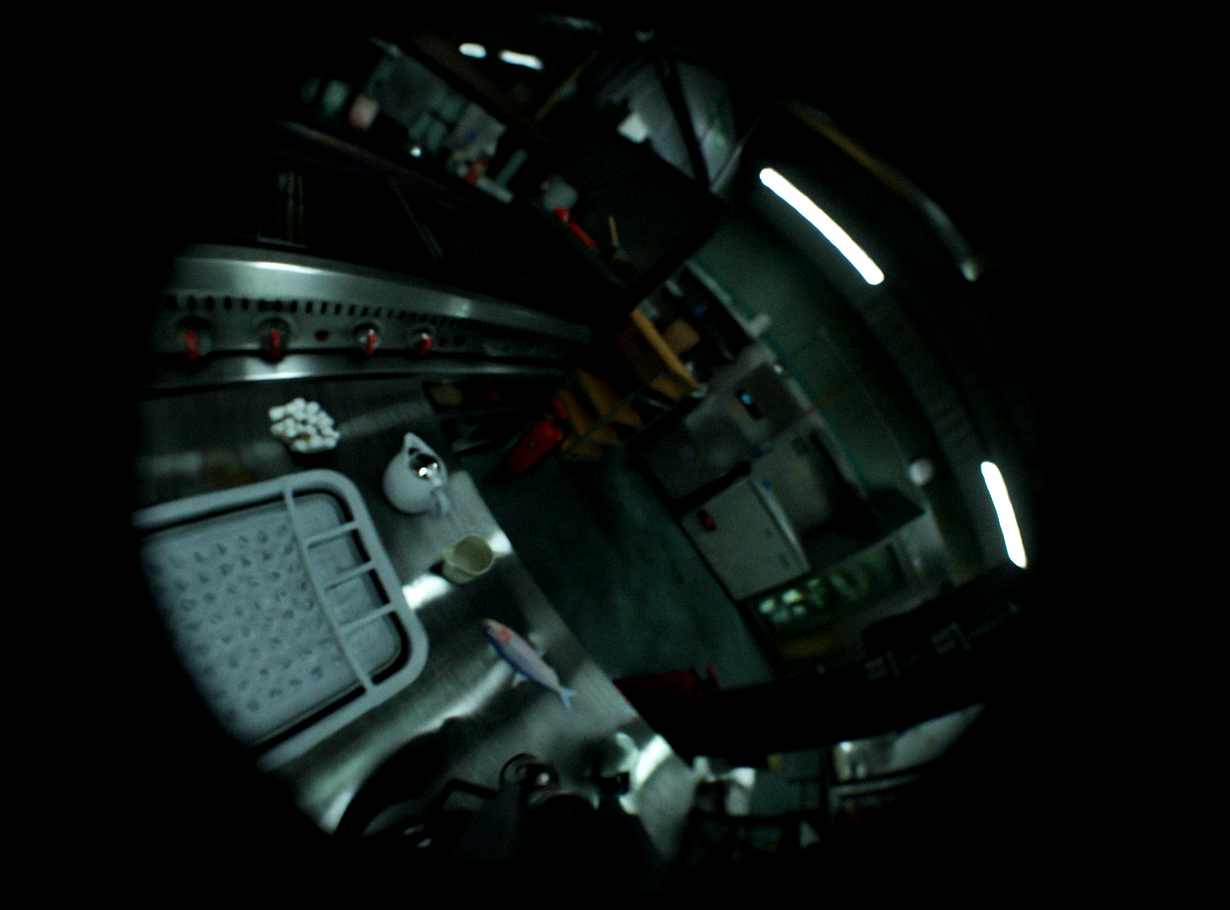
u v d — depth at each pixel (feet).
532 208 3.288
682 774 1.412
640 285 3.342
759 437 7.639
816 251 7.032
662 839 0.976
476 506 1.815
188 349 0.673
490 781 0.849
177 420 0.671
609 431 7.195
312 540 0.861
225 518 0.641
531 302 2.871
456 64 1.712
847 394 7.398
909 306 3.931
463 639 1.256
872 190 4.978
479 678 1.175
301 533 0.840
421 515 1.504
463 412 3.373
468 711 1.031
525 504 5.057
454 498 1.730
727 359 9.179
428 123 2.382
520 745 1.054
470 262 2.424
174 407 0.670
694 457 7.953
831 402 7.712
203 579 0.508
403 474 1.323
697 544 8.511
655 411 8.971
